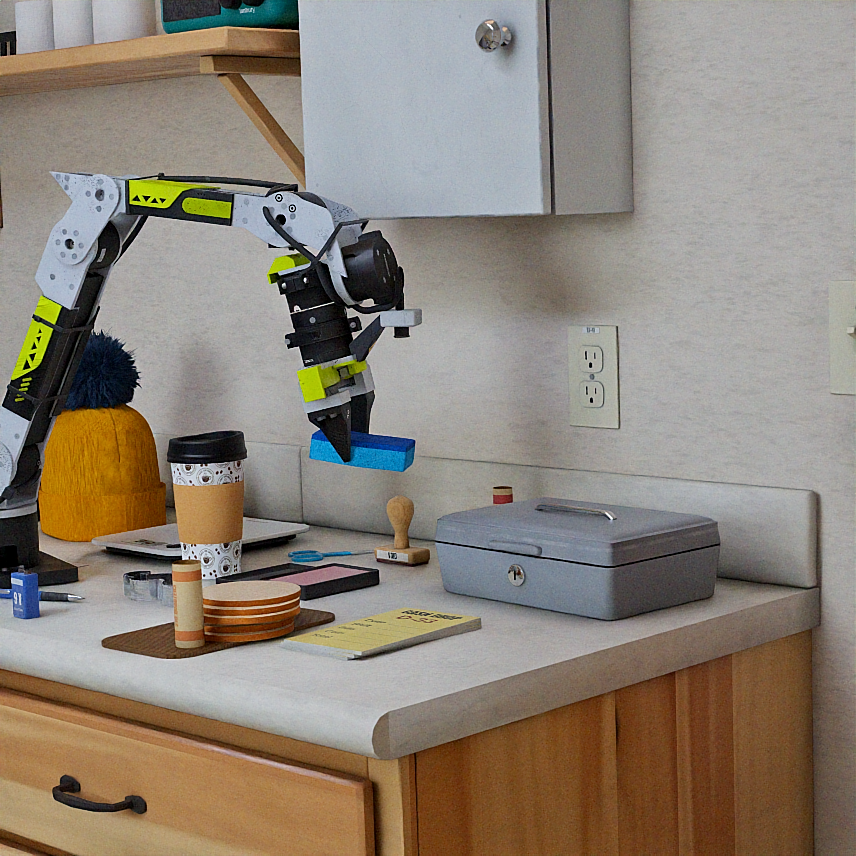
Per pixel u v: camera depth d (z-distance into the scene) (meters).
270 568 2.192
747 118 2.028
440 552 2.050
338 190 2.240
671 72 2.088
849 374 1.969
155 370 2.746
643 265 2.139
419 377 2.392
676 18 2.076
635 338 2.157
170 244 2.695
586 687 1.759
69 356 2.164
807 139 1.981
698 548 2.005
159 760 1.795
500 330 2.293
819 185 1.977
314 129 2.257
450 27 2.096
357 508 2.459
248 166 2.568
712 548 1.971
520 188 2.051
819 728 2.042
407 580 2.132
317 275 2.009
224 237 2.615
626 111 2.122
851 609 2.001
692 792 1.899
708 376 2.095
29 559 2.189
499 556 1.983
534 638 1.827
